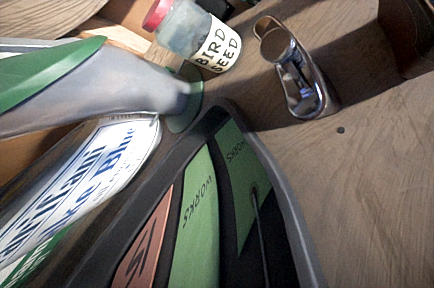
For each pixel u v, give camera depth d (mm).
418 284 85
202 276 125
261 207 123
